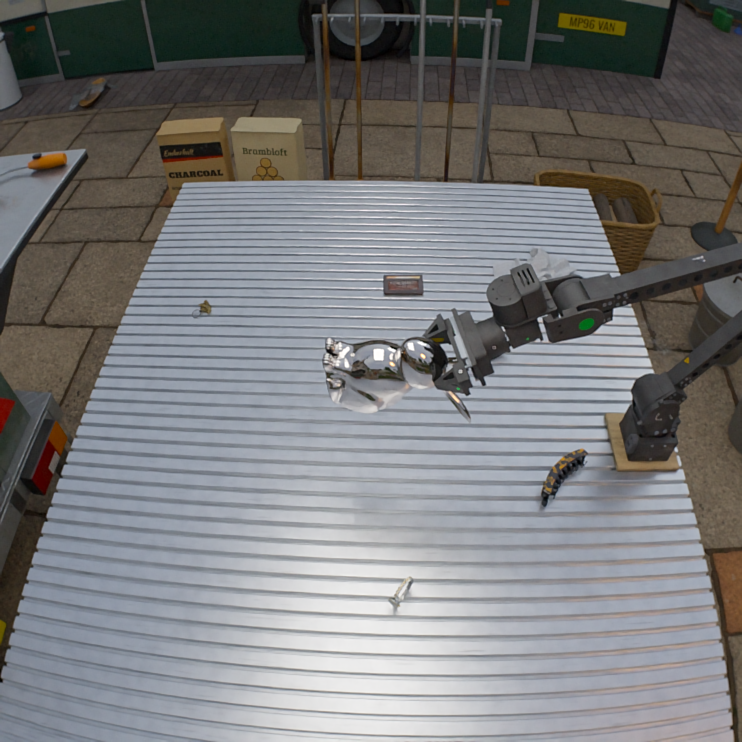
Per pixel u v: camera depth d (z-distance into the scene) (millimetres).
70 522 1115
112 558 1061
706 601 972
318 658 945
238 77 4203
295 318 1463
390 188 1826
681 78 4306
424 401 1292
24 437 1534
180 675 921
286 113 3768
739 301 2107
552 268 1532
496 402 1286
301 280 1563
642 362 1352
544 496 1128
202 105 3907
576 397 1290
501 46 4103
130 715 870
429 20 2208
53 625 967
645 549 1051
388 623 983
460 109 3771
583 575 1026
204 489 1172
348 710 887
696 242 2849
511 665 927
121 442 1232
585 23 3956
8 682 896
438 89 3988
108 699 886
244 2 3968
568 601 1007
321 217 1736
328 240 1672
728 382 2254
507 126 3617
